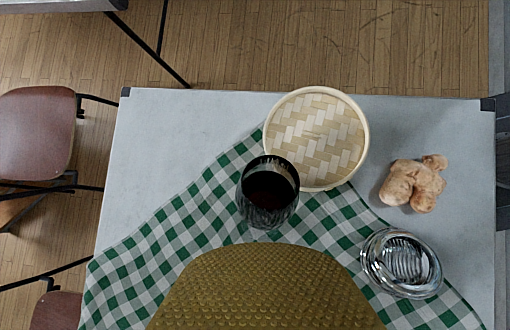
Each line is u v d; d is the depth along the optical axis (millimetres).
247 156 513
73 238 1388
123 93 584
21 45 1630
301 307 110
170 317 105
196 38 1415
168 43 1442
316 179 364
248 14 1378
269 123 391
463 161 446
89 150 1442
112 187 558
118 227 544
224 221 505
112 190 557
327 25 1293
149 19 1485
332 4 1303
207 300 117
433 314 423
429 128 462
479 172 439
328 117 372
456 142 452
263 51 1335
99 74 1497
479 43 1157
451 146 452
